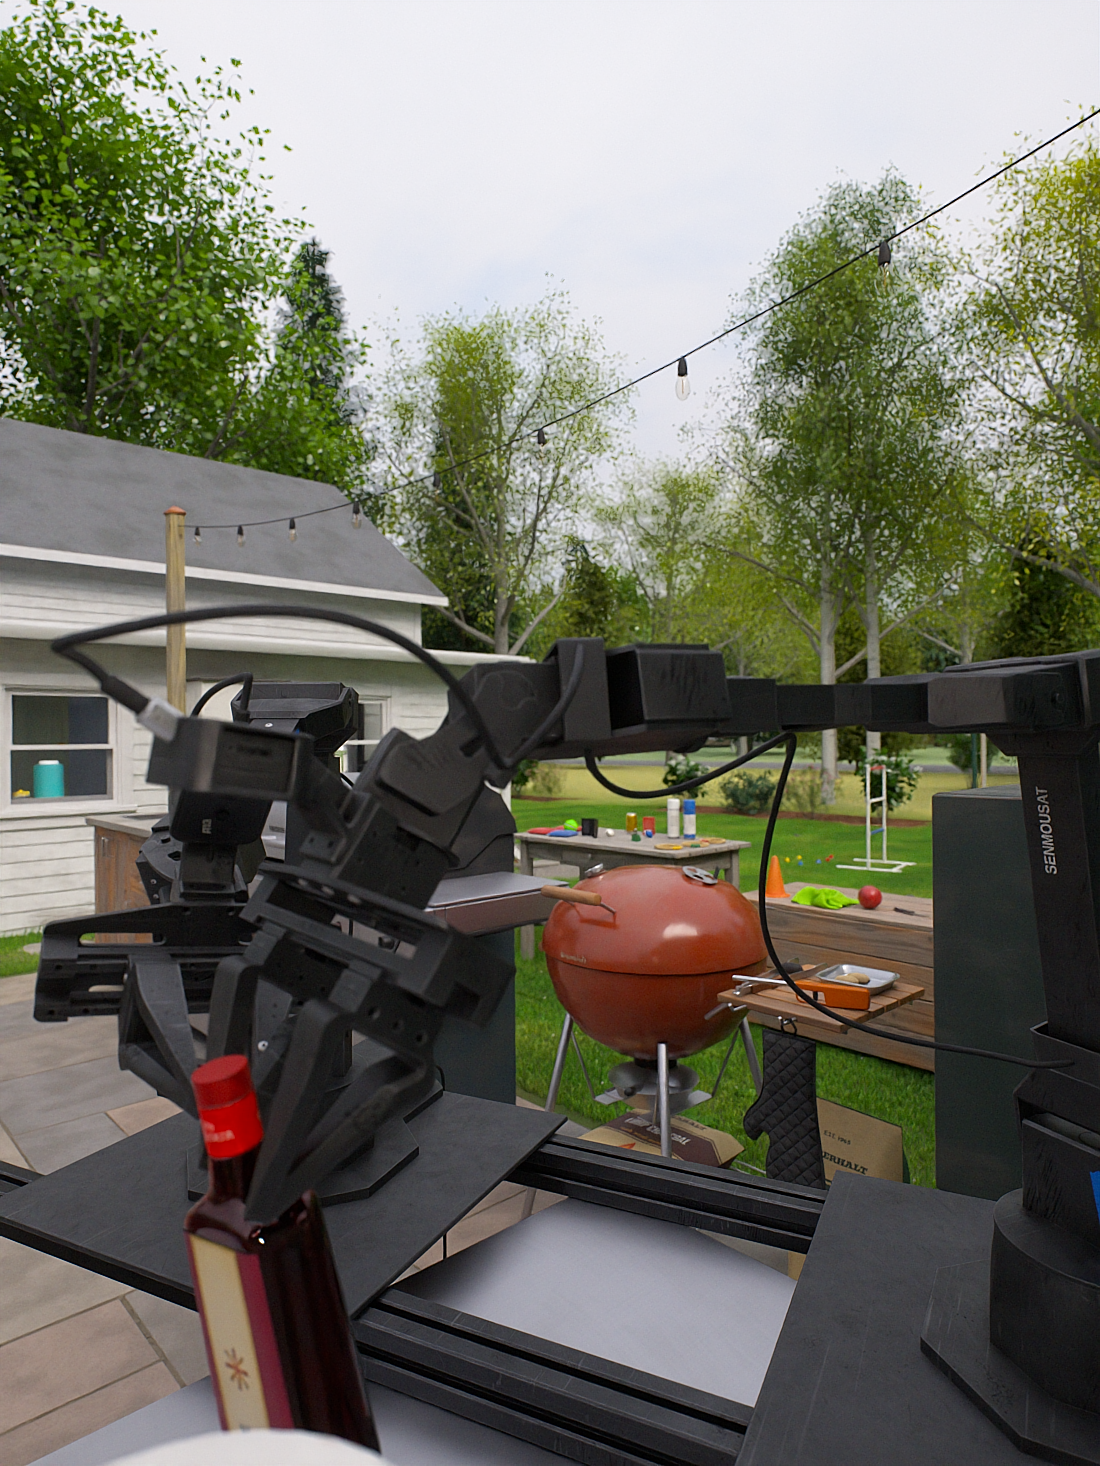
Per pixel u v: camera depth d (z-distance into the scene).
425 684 8.417
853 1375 0.548
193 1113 0.378
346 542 12.291
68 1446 0.557
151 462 11.900
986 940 1.482
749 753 0.489
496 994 0.311
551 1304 0.692
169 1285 0.697
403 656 7.855
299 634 10.849
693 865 4.615
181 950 0.451
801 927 3.827
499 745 0.370
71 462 10.821
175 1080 0.389
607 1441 0.536
